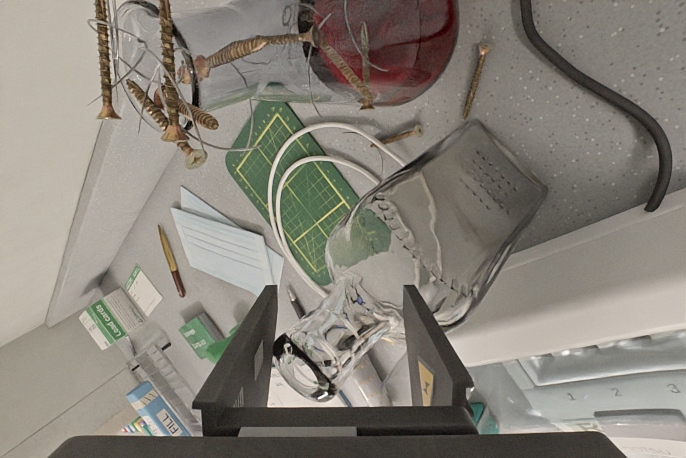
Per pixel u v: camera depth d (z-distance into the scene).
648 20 0.210
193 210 0.550
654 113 0.225
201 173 0.504
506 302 0.240
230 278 0.566
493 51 0.258
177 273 0.663
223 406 0.087
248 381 0.111
